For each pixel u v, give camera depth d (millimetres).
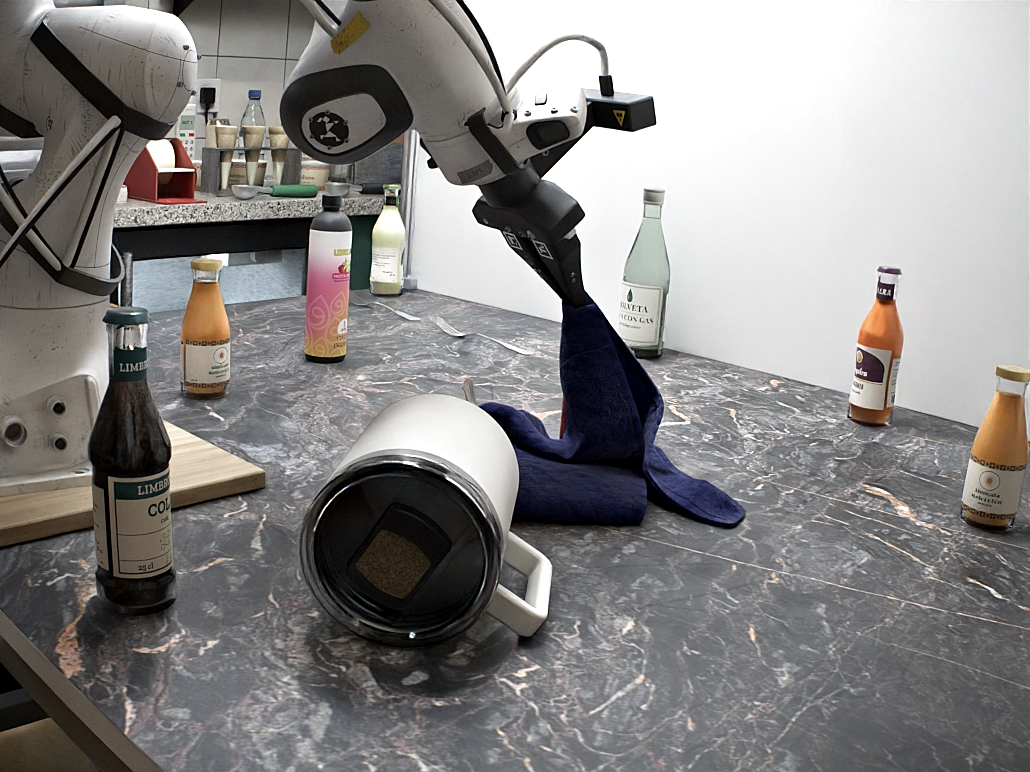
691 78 1517
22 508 781
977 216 1259
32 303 822
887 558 861
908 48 1285
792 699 632
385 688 619
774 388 1418
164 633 654
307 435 1080
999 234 1242
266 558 784
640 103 891
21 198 803
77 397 847
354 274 2236
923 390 1343
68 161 796
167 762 518
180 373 1178
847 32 1340
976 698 631
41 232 810
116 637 640
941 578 822
